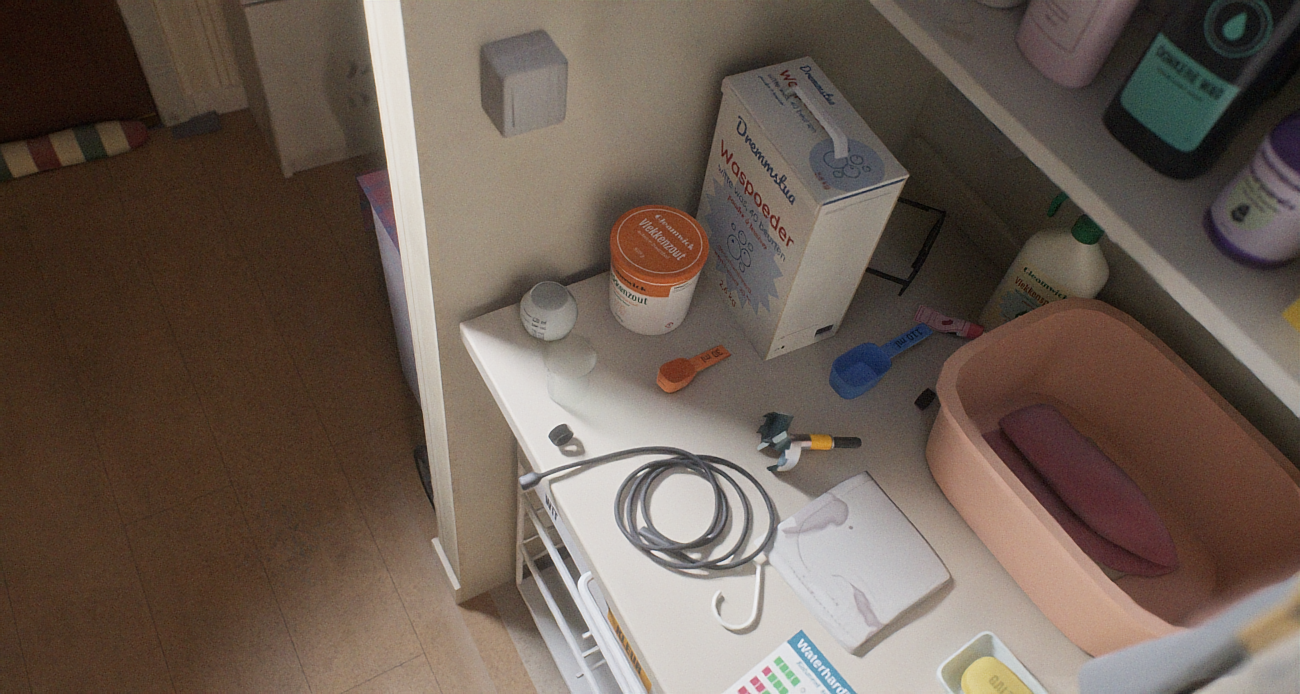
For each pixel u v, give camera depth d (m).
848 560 1.030
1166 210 0.784
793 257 1.039
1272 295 0.743
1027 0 0.916
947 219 1.356
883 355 1.163
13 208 2.264
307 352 2.141
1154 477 1.138
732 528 1.044
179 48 2.342
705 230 1.207
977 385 1.119
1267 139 0.713
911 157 1.383
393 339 2.188
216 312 2.171
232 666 1.751
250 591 1.830
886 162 1.003
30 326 2.094
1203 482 1.090
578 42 0.952
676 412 1.119
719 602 0.995
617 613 0.989
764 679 0.955
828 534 1.044
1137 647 0.608
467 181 1.017
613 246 1.098
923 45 0.889
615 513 1.030
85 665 1.724
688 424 1.112
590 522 1.027
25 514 1.863
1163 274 0.757
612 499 1.046
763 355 1.171
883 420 1.149
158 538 1.867
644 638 0.964
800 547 1.033
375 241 2.342
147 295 2.174
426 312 1.192
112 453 1.953
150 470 1.942
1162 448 1.118
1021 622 1.025
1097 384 1.157
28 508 1.871
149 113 2.428
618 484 1.057
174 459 1.962
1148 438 1.129
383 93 0.983
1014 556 1.023
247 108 2.538
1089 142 0.821
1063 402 1.192
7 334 2.077
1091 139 0.823
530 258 1.167
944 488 1.088
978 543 1.071
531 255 1.164
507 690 1.783
